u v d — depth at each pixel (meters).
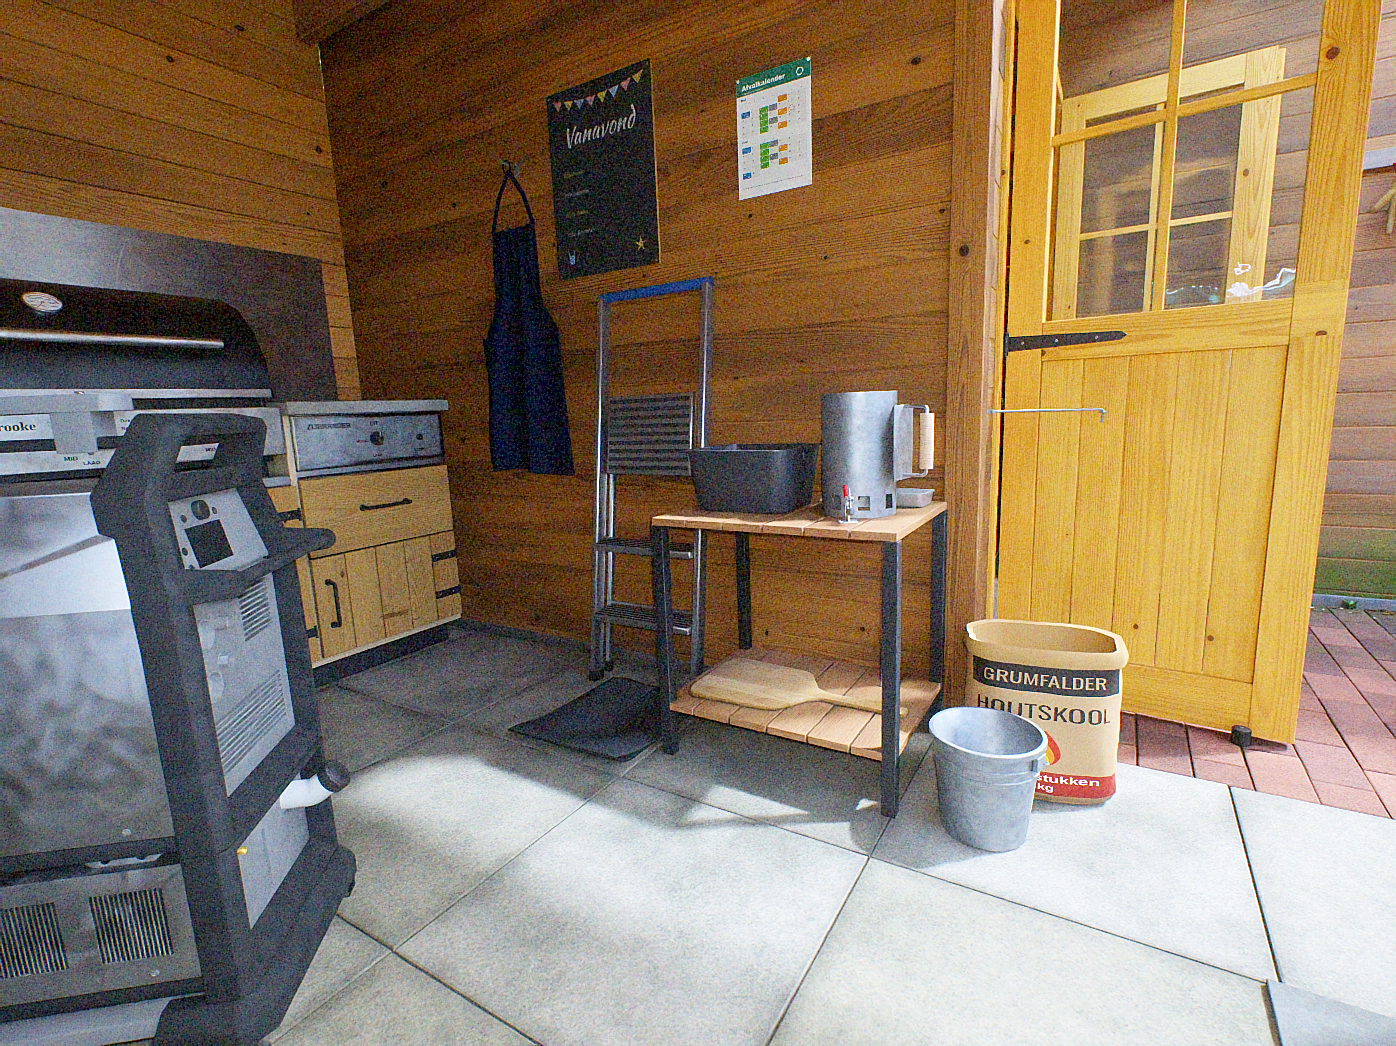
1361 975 0.983
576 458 2.305
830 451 1.491
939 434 1.665
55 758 0.783
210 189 2.380
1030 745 1.337
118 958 0.835
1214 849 1.263
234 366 1.919
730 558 2.045
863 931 1.103
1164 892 1.161
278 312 2.587
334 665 2.259
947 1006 0.961
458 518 2.687
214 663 0.887
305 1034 0.960
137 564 0.766
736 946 1.083
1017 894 1.171
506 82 2.197
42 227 2.015
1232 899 1.139
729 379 1.949
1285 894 1.145
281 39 2.547
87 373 1.644
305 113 2.635
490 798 1.532
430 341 2.601
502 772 1.642
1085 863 1.240
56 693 0.772
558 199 2.152
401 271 2.622
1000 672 1.417
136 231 2.205
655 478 2.144
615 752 1.638
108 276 2.152
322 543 1.045
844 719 1.538
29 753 0.778
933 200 1.585
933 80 1.544
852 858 1.280
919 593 1.757
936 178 1.574
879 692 1.672
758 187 1.804
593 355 2.193
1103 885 1.183
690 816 1.433
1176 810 1.384
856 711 1.575
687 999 0.990
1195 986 0.976
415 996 1.015
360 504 2.220
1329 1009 0.919
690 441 1.943
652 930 1.124
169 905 0.831
